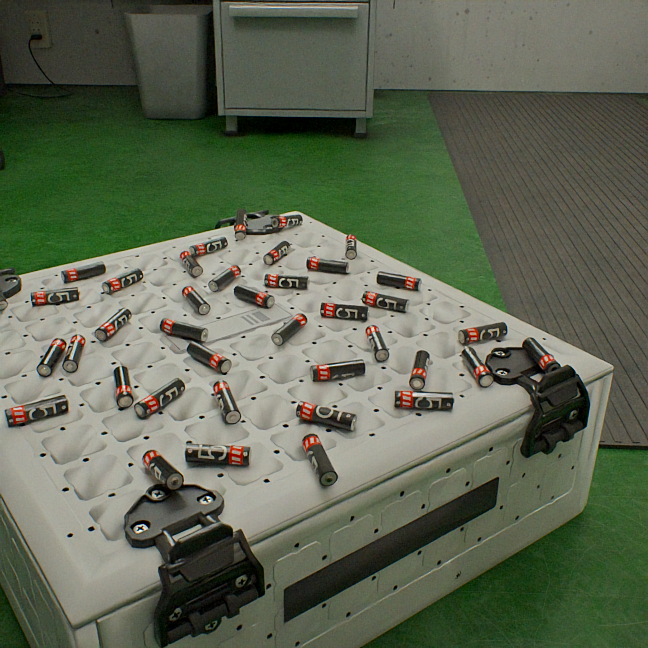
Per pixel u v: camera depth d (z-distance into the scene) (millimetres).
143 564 511
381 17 2689
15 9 2759
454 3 2654
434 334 787
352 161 1984
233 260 953
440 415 661
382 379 711
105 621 490
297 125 2317
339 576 612
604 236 1513
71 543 526
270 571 566
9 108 2509
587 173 1872
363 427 645
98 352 755
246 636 576
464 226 1576
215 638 558
